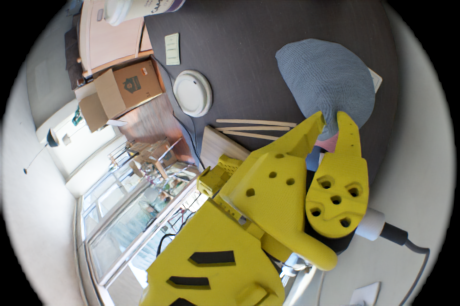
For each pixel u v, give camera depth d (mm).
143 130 2427
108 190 2406
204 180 254
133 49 634
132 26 445
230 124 235
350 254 174
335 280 177
